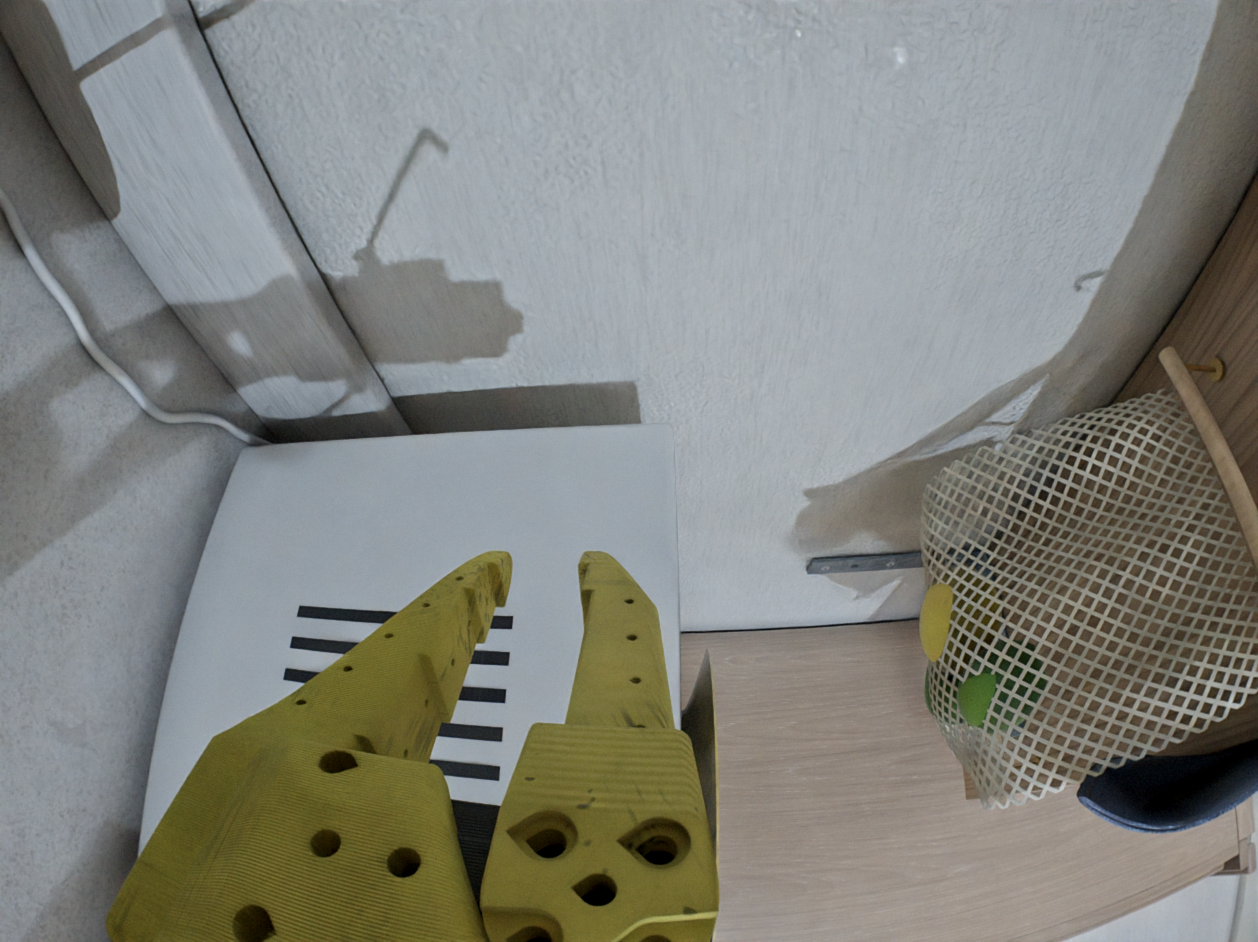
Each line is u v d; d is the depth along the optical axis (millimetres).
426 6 162
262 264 237
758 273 275
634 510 262
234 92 178
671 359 330
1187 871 442
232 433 314
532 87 195
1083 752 340
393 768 51
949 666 305
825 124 204
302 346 288
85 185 179
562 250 266
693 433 390
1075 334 287
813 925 535
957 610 311
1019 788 238
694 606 681
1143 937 1092
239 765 55
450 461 287
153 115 160
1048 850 526
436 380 347
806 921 539
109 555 214
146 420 243
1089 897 473
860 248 257
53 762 155
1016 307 276
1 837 112
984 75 171
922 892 535
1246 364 197
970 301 277
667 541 253
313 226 246
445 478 281
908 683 686
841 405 360
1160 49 133
